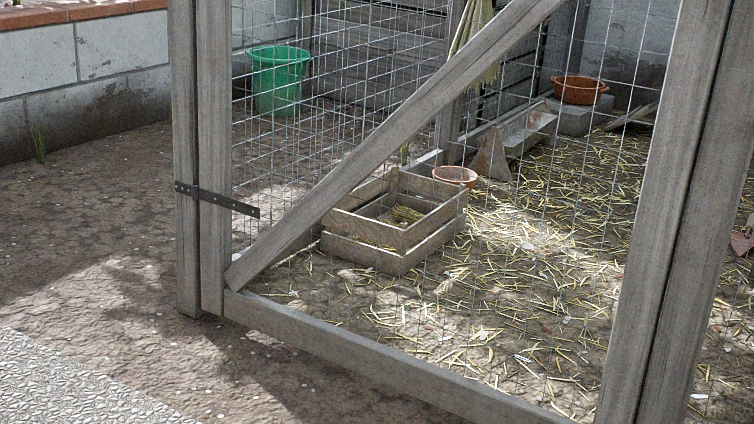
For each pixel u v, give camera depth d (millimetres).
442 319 1873
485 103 3223
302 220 1568
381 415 1545
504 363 1725
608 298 2023
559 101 3328
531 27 1221
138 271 1988
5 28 2415
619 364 1302
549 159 2946
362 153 1448
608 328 1891
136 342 1711
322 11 3379
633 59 3530
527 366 1724
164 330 1759
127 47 2823
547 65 3736
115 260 2031
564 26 3644
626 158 3015
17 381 1567
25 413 1484
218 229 1686
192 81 1600
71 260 2015
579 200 2598
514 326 1864
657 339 1254
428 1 3117
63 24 2586
